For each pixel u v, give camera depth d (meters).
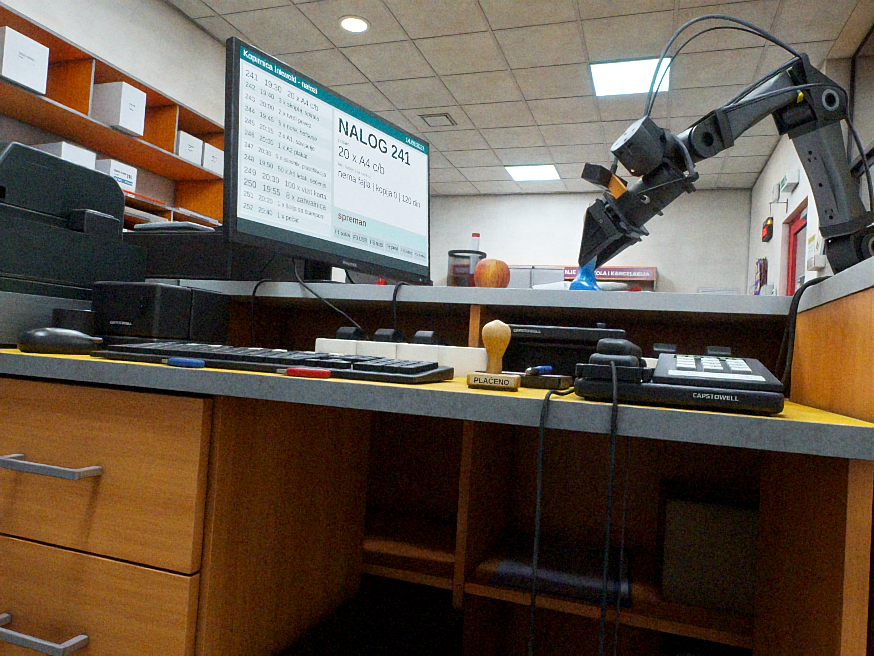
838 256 1.109
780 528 0.750
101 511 0.741
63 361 0.757
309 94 1.253
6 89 3.286
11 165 0.987
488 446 1.168
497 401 0.577
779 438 0.500
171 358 0.724
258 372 0.705
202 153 4.633
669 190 0.980
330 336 1.551
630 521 1.297
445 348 0.969
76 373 0.749
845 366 0.641
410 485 1.461
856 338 0.611
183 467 0.705
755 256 7.053
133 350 0.795
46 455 0.774
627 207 1.009
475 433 1.075
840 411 0.649
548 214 8.401
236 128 1.099
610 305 0.983
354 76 5.162
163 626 0.702
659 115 5.563
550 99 5.359
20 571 0.778
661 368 0.600
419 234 1.549
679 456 1.272
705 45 4.308
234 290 1.219
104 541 0.737
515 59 4.688
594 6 3.922
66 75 3.766
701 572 1.006
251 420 0.770
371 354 1.010
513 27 4.234
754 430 0.506
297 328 1.584
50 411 0.776
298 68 5.079
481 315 1.074
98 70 3.870
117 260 1.129
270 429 0.810
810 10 3.816
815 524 0.599
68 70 3.763
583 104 5.430
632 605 0.997
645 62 4.582
